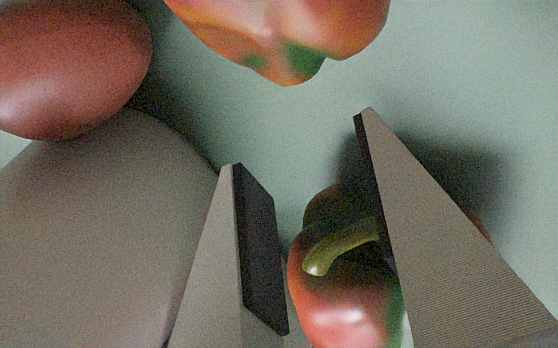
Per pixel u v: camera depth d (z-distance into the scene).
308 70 0.225
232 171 0.146
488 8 0.246
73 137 0.301
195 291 0.132
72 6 0.270
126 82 0.280
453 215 0.116
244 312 0.126
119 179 0.300
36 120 0.278
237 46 0.217
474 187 0.291
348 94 0.287
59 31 0.266
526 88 0.258
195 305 0.130
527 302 0.103
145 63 0.284
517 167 0.278
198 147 0.334
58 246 0.269
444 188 0.297
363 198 0.284
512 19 0.246
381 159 0.129
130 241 0.287
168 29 0.301
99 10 0.271
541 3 0.239
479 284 0.107
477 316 0.105
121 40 0.271
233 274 0.130
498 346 0.099
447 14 0.253
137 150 0.313
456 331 0.105
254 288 0.129
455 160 0.287
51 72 0.267
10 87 0.270
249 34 0.206
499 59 0.256
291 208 0.335
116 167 0.303
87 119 0.284
